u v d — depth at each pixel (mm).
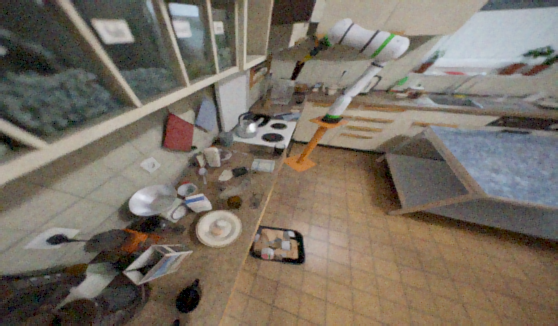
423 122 1567
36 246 370
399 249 1263
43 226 376
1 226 312
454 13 1058
